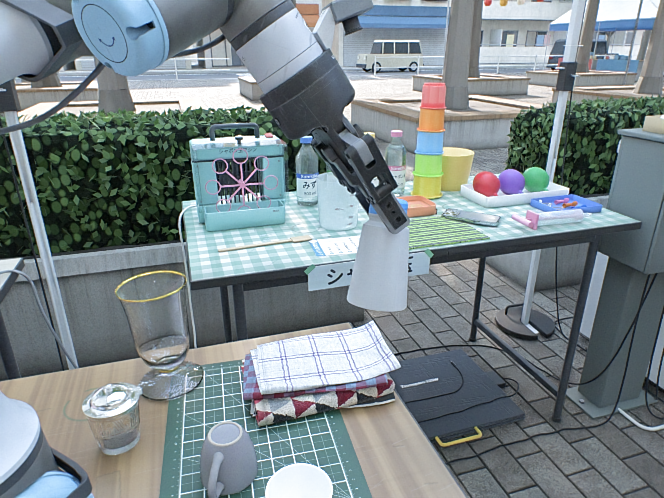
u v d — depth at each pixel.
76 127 1.655
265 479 0.541
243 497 0.520
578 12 1.682
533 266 2.054
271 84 0.409
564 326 2.168
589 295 1.973
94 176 1.706
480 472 1.425
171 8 0.320
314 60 0.399
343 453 0.576
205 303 1.947
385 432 0.611
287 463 0.562
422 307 2.329
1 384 0.700
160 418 0.635
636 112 2.336
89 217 1.747
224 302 1.639
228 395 0.672
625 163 1.401
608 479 1.401
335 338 0.756
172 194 1.810
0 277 1.026
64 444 0.594
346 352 0.721
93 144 1.672
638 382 1.676
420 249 1.162
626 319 1.535
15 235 1.699
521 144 2.453
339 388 0.640
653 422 1.613
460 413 1.617
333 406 0.633
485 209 1.447
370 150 0.399
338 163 0.439
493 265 2.745
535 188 1.554
